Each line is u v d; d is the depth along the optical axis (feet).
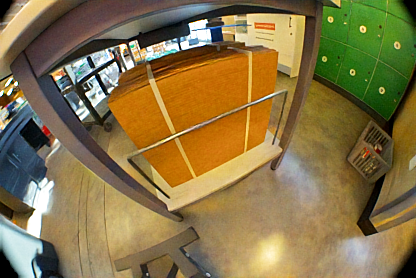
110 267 1.349
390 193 0.758
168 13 1.358
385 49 1.241
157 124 1.083
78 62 22.000
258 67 1.149
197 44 14.932
